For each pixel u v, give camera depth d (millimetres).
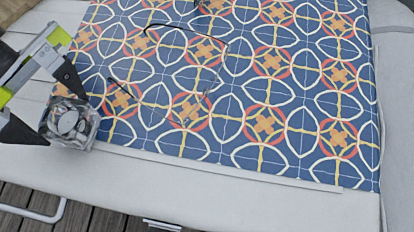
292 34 406
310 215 314
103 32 409
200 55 391
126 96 367
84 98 321
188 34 405
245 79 376
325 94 369
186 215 316
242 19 416
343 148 340
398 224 529
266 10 424
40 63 271
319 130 349
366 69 385
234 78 377
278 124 352
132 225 830
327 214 314
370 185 324
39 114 360
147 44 399
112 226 828
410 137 587
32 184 331
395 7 770
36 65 273
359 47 399
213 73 380
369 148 340
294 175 327
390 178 572
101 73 381
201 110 359
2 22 409
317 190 325
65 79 290
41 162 337
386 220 543
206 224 314
